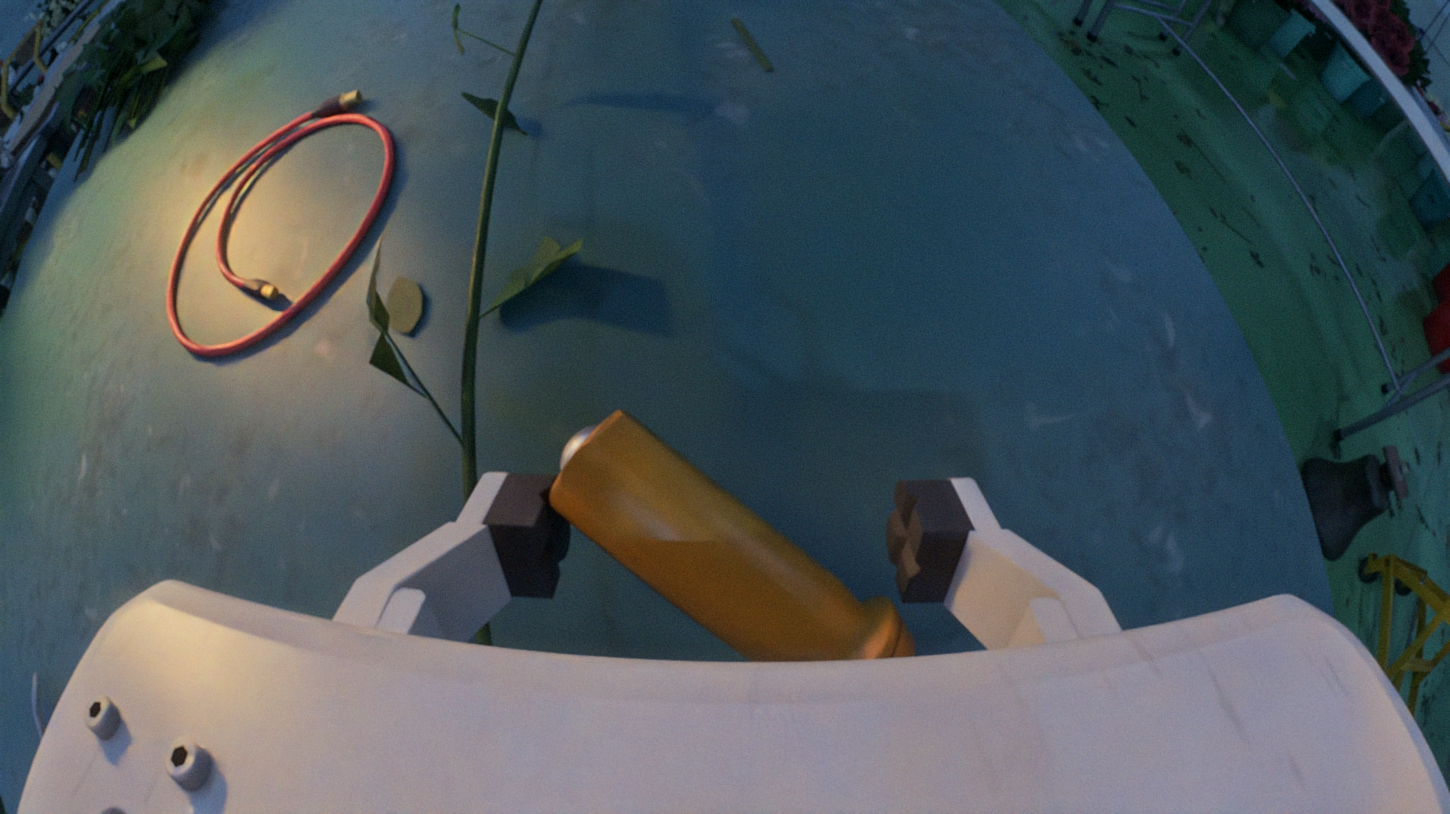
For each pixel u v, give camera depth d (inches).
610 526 3.53
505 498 3.74
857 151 10.67
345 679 2.00
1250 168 55.03
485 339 9.24
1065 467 8.63
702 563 3.52
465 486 6.63
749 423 8.81
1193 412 9.00
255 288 9.27
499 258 9.76
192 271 9.95
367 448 8.60
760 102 11.10
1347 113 72.79
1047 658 2.19
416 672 2.09
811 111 11.03
